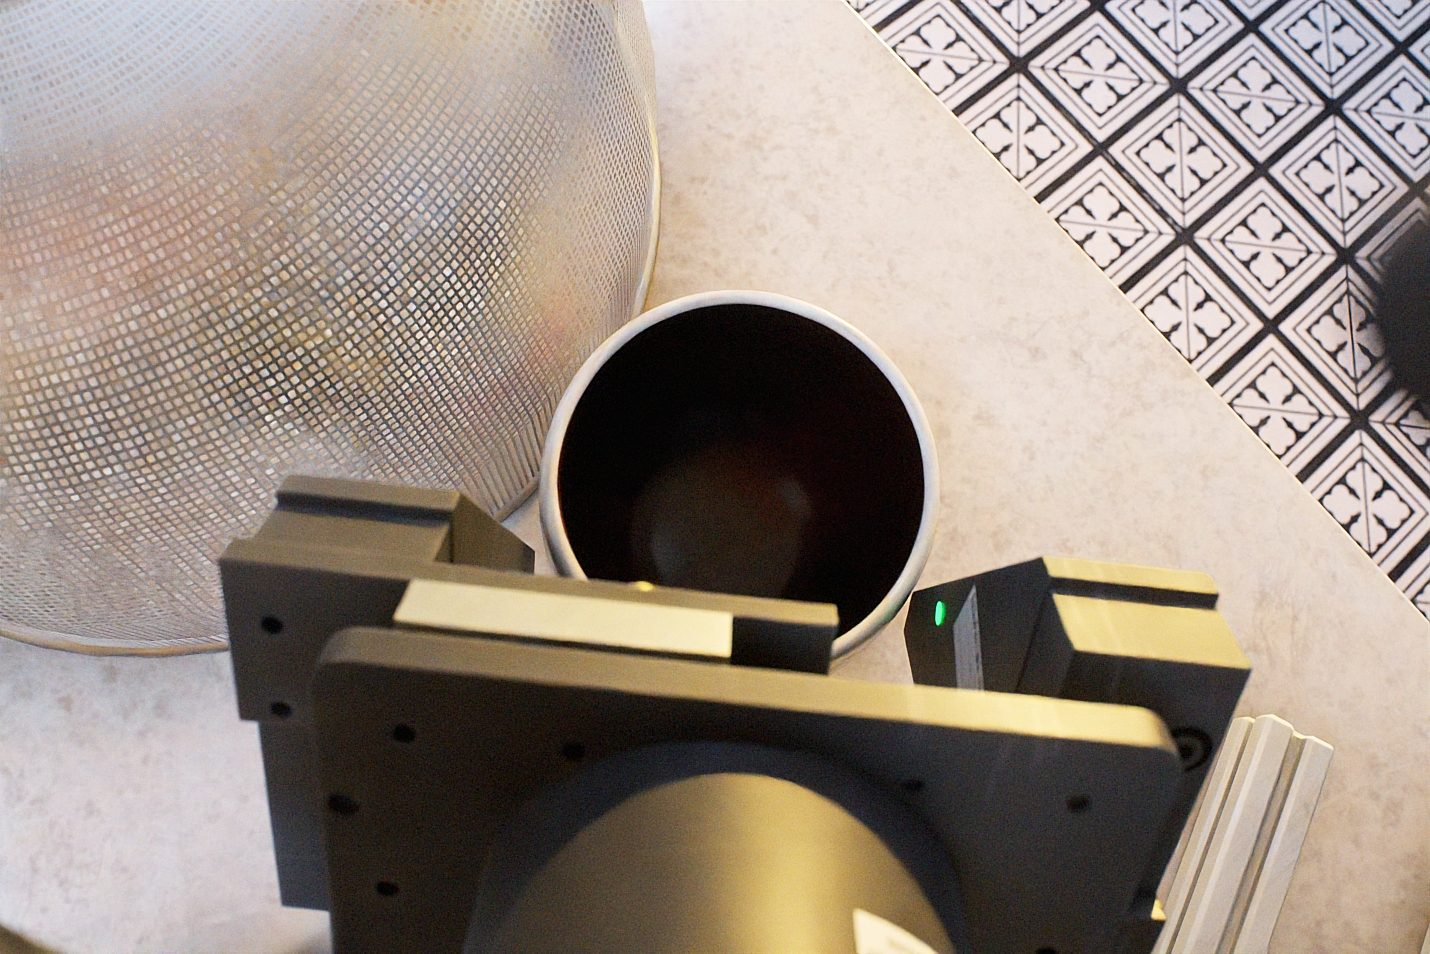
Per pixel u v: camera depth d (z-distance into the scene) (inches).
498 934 4.57
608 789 4.89
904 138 13.83
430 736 5.06
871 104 13.92
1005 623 6.93
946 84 55.46
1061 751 4.99
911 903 4.62
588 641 5.17
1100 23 57.17
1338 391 52.67
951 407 12.93
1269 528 12.84
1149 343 13.34
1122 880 5.37
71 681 11.39
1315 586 12.70
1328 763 11.36
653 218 13.09
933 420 12.87
